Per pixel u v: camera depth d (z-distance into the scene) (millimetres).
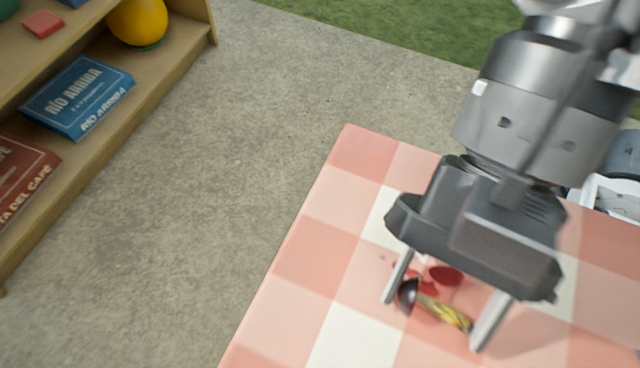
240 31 1613
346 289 338
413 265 350
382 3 1774
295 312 327
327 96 1449
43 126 1199
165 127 1360
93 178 1252
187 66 1490
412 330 322
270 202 1226
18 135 1206
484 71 247
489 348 317
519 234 177
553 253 172
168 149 1315
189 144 1327
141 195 1227
